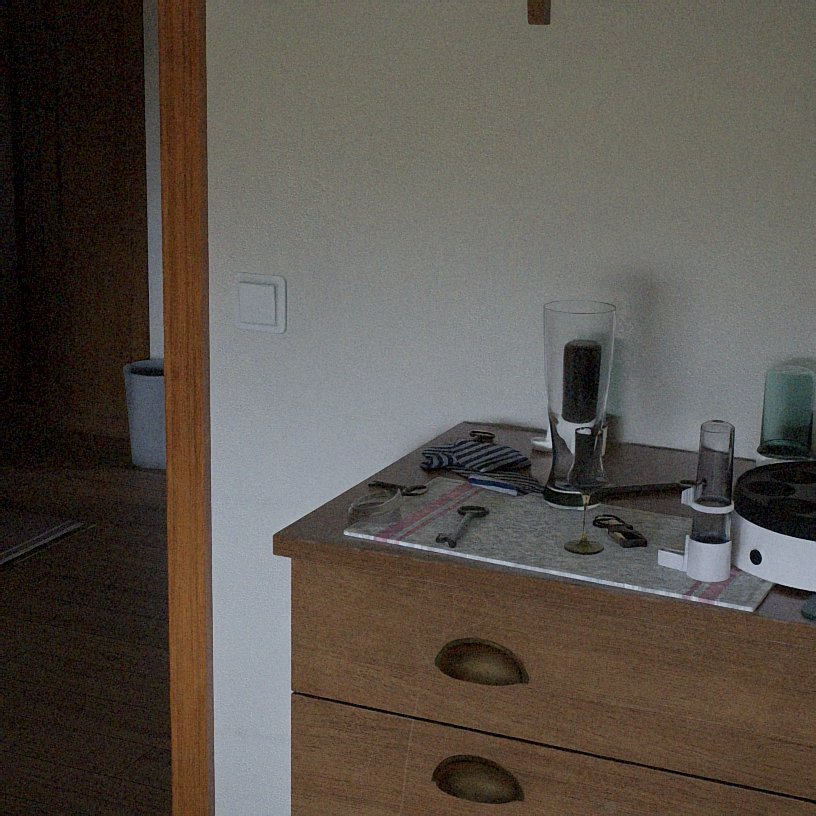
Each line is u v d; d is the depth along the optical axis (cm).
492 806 177.8
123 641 388.5
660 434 216.4
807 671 160.2
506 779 175.6
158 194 527.2
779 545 166.6
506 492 192.9
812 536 164.5
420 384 229.0
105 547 450.8
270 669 249.6
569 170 213.6
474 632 174.1
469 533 180.1
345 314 231.3
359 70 222.5
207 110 233.2
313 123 226.9
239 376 240.6
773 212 204.2
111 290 542.7
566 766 173.1
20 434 557.1
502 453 206.9
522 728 174.3
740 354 209.7
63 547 450.2
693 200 207.9
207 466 245.0
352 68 222.8
